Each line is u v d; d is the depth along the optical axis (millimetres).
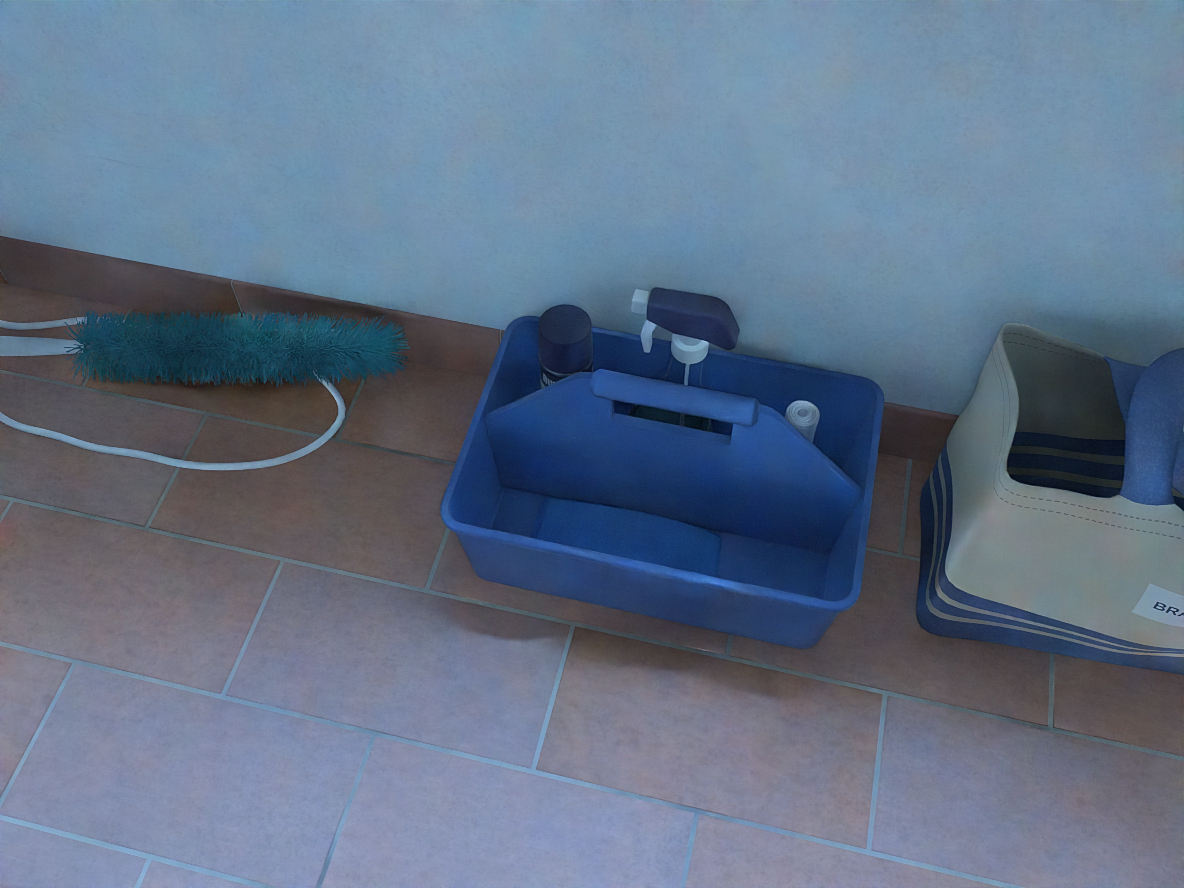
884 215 984
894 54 859
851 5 835
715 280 1097
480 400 1127
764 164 971
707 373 1180
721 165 983
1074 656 1098
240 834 1016
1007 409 959
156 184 1179
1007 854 1004
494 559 1099
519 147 1021
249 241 1217
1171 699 1083
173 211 1207
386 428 1261
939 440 1200
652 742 1061
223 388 1293
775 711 1078
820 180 970
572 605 1140
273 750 1058
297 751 1058
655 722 1072
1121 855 1003
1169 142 863
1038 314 1033
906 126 907
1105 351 1050
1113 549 931
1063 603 988
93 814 1026
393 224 1142
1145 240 940
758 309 1115
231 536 1186
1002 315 1045
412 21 939
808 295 1083
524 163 1035
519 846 1009
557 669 1103
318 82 1016
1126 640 1006
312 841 1012
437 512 1201
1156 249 945
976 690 1089
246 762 1052
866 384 1137
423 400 1282
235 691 1091
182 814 1026
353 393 1289
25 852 1008
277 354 1210
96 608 1140
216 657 1110
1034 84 851
